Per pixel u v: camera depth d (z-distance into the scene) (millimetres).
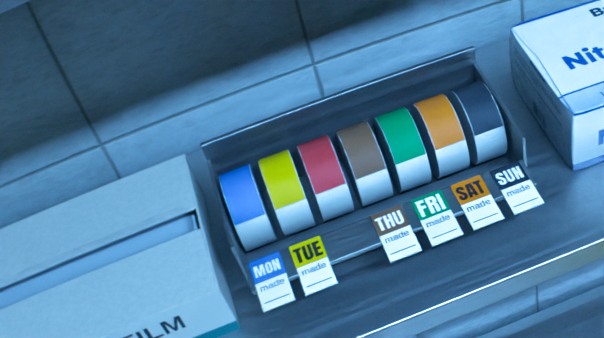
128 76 659
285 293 594
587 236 659
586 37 700
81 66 631
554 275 663
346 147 636
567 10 724
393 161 647
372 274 647
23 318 575
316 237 623
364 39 741
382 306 629
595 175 696
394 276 645
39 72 615
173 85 686
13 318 576
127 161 719
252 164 672
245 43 689
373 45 750
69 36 607
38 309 580
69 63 623
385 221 629
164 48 656
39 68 613
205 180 715
